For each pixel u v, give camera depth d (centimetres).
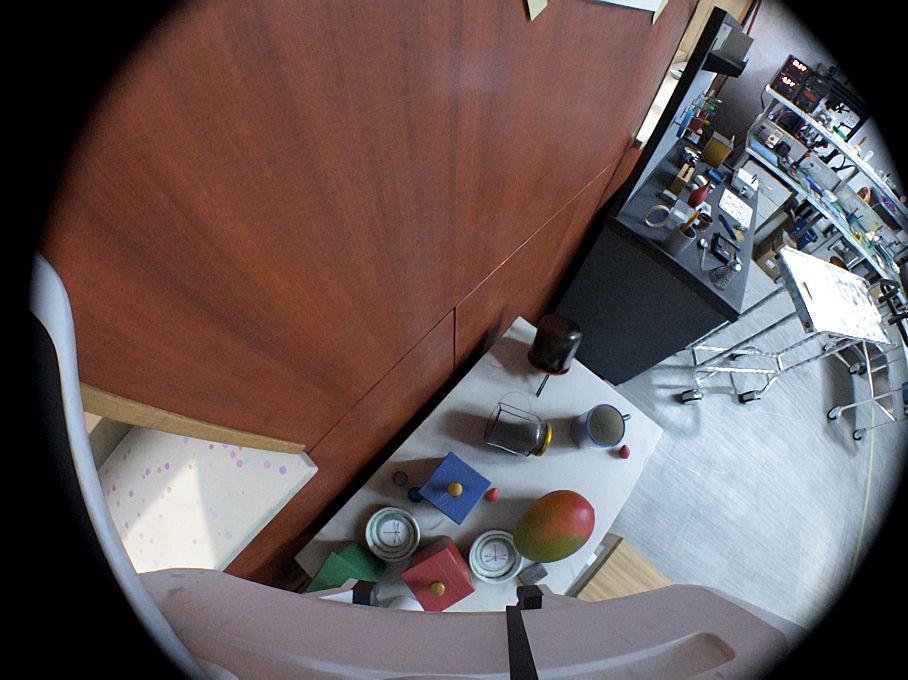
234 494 24.0
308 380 21.5
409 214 19.2
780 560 105.4
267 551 36.4
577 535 39.8
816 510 117.0
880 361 128.6
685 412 143.3
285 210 11.6
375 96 11.2
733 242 78.9
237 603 5.7
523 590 11.2
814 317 65.7
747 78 218.5
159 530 20.6
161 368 10.1
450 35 11.3
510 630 5.7
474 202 25.0
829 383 158.8
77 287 5.6
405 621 6.9
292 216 12.2
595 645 5.5
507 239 37.6
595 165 47.9
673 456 132.6
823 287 73.0
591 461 53.9
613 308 102.0
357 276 19.0
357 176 13.7
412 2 8.8
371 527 44.8
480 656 5.4
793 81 113.4
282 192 10.9
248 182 9.4
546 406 58.2
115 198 5.5
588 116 31.1
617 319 104.3
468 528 47.4
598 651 5.2
